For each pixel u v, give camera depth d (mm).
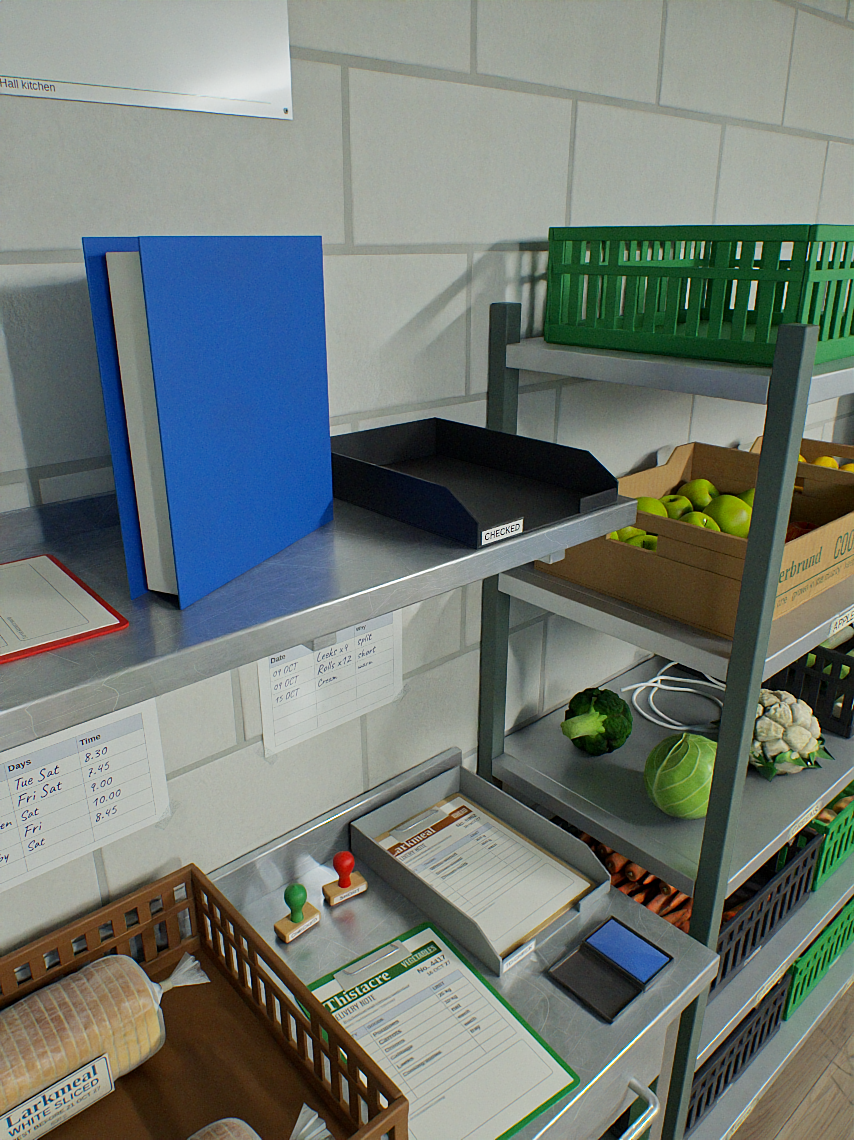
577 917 1254
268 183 1009
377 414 1219
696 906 1277
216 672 714
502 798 1447
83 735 1043
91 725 1046
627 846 1357
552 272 1267
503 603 1466
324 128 1038
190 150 936
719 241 1064
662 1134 1461
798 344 958
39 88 817
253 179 995
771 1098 1870
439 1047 1047
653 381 1114
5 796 996
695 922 1286
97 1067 954
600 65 1323
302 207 1048
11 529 907
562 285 1259
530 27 1209
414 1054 1038
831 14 1728
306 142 1027
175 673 688
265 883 1292
